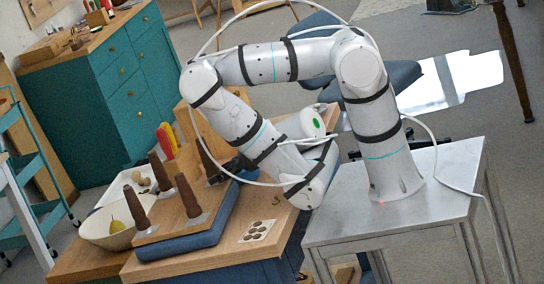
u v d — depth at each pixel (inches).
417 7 277.43
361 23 282.39
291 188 93.61
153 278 96.36
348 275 125.97
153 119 239.30
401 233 89.45
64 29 247.37
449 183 93.76
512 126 176.04
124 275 97.11
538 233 137.47
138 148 228.31
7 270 198.85
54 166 221.95
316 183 93.28
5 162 172.57
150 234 96.24
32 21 232.32
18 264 199.86
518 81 171.52
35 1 235.52
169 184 104.65
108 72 222.45
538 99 183.27
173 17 366.85
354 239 91.22
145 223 96.37
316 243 92.74
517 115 179.87
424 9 272.77
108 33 224.50
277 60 92.72
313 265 94.02
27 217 175.32
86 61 214.98
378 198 95.53
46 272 179.31
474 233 88.08
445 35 242.77
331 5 317.27
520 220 143.00
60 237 206.05
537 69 198.17
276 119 124.81
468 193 89.80
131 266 97.76
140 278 96.77
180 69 261.49
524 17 233.92
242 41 313.89
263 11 345.78
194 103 90.71
